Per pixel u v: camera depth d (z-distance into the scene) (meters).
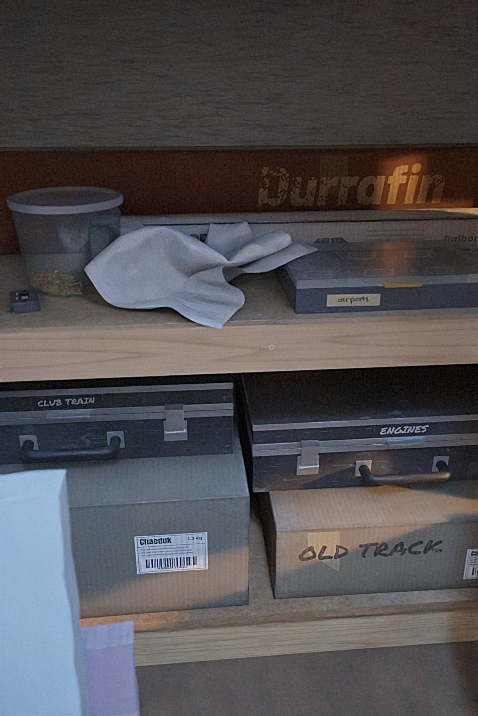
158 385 0.899
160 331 0.770
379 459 0.984
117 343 0.771
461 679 0.960
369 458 0.982
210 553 0.906
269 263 0.854
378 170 1.060
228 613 0.943
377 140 1.137
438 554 0.955
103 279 0.808
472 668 0.977
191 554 0.904
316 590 0.965
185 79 1.066
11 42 1.020
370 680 0.957
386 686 0.948
